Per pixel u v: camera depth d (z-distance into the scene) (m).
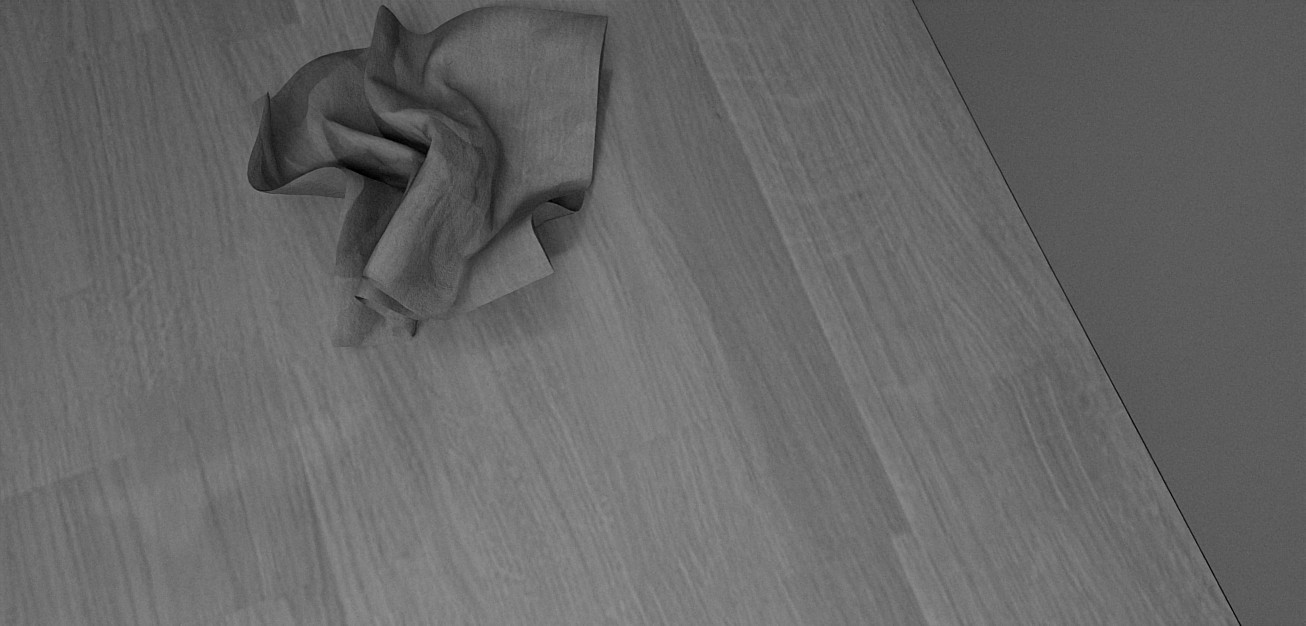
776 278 0.414
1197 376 0.344
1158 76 0.308
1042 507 0.387
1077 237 0.386
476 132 0.396
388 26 0.419
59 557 0.388
